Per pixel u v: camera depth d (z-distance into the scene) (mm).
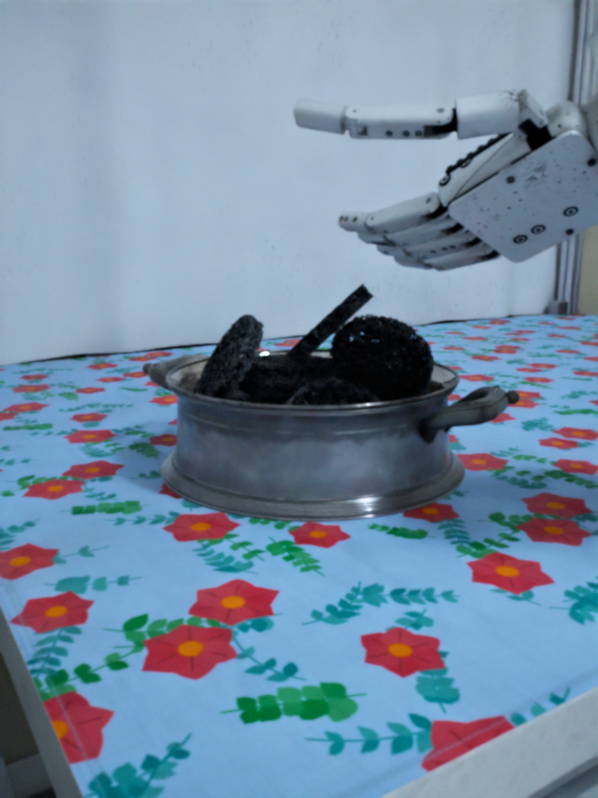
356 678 286
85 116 975
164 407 725
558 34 1384
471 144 1340
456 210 414
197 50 1036
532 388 803
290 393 527
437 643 310
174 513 453
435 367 568
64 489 497
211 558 391
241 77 1067
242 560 388
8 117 917
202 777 235
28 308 974
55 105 958
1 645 361
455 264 489
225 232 1106
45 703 272
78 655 302
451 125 373
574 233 436
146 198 1038
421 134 378
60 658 300
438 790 241
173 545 407
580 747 283
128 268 1034
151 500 475
